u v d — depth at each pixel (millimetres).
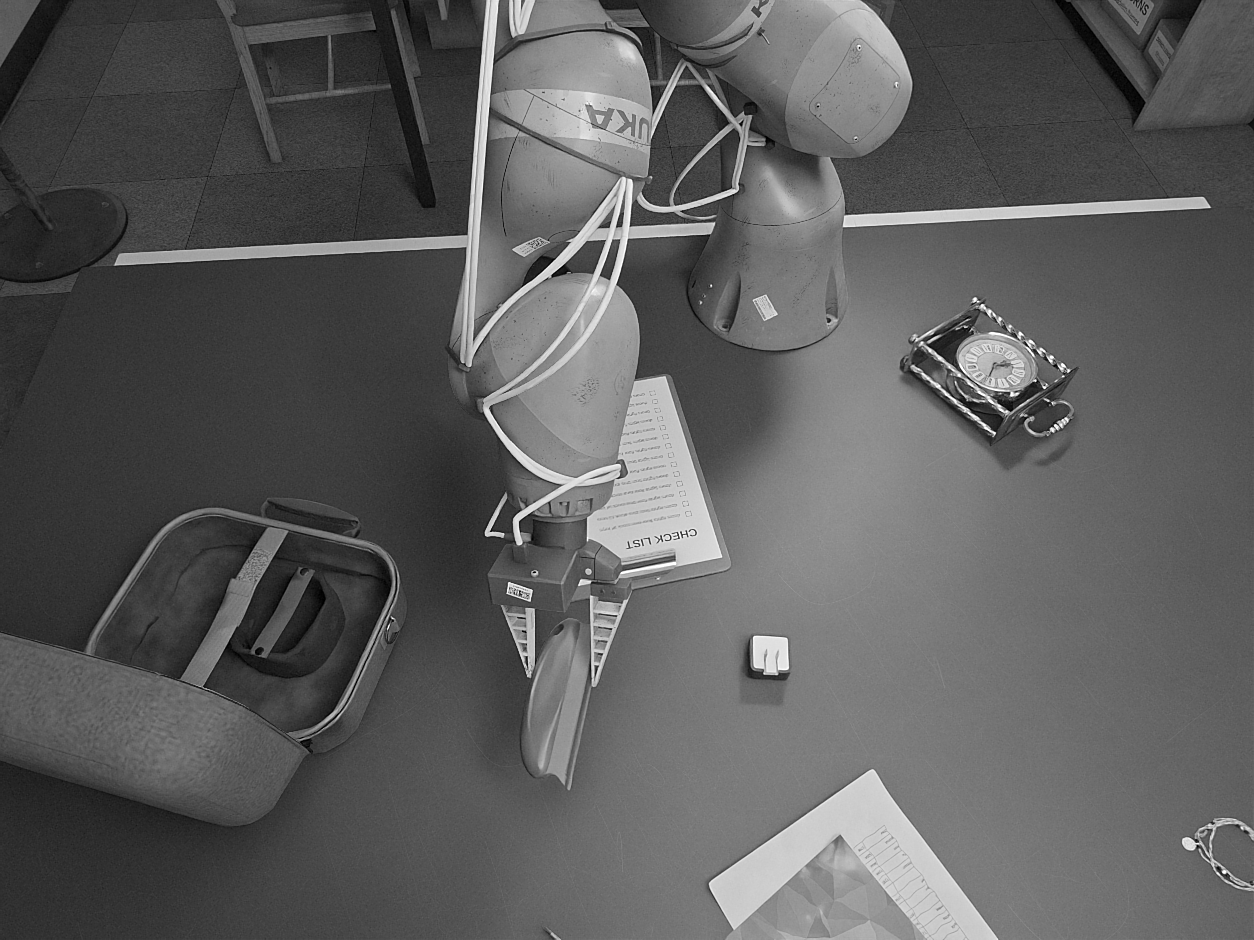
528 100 620
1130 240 1338
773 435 1129
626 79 630
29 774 890
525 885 824
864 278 1297
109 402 1175
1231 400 1154
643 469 1095
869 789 865
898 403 1158
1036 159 2684
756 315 1180
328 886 826
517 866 834
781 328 1188
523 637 805
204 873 833
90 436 1142
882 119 915
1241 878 820
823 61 845
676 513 1057
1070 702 920
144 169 2710
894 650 956
